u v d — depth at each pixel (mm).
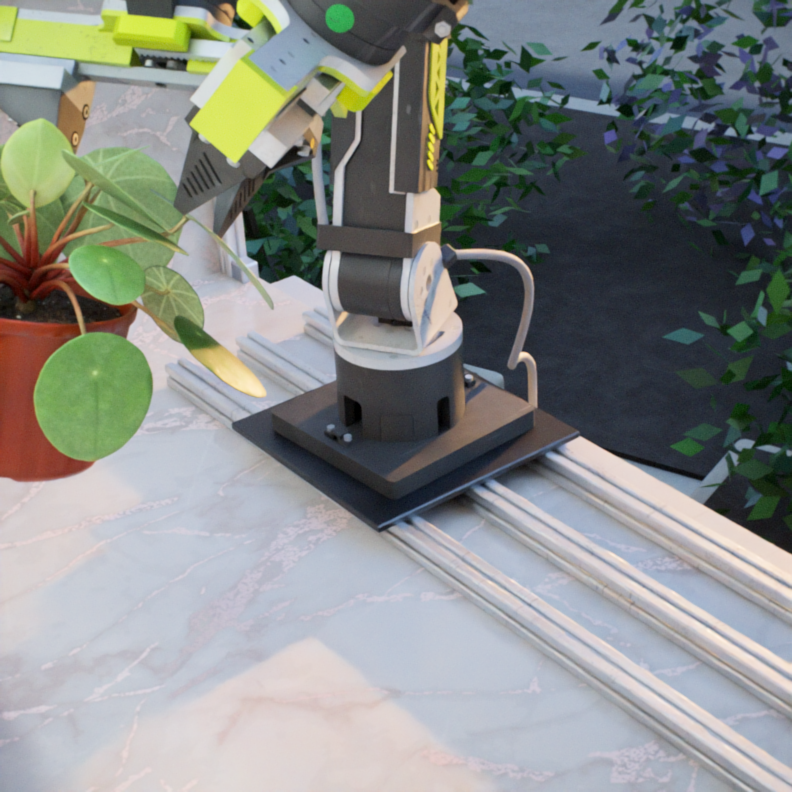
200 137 636
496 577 1075
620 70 4670
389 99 1095
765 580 1059
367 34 632
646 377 2637
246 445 1273
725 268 2964
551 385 2630
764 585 1056
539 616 1038
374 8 619
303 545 1153
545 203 3256
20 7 1326
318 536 1162
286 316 1460
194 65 805
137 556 1152
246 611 1091
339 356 1181
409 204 1105
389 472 1153
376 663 1037
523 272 1223
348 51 636
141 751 978
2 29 825
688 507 1176
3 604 1111
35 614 1100
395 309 1129
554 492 1195
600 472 1178
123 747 982
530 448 1199
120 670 1044
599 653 1007
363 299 1133
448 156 3143
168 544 1162
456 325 1193
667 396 2582
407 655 1043
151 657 1054
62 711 1013
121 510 1203
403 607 1086
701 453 2434
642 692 970
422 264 1123
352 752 968
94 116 1404
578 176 3366
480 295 2920
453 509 1183
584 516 1167
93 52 816
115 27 794
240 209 800
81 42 818
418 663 1035
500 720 986
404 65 1080
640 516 1136
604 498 1168
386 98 1096
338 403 1215
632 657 1030
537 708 993
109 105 1409
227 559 1143
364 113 1104
